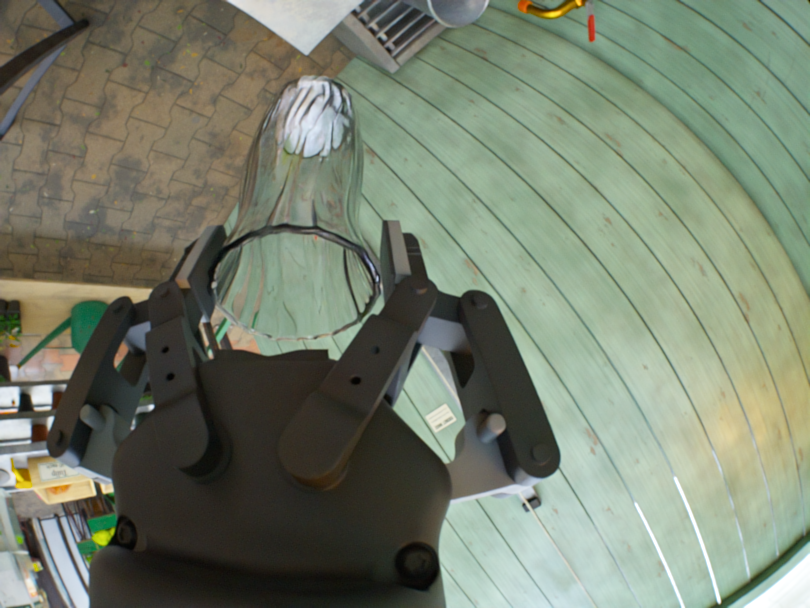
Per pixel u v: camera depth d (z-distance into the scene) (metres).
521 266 0.676
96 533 1.968
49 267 0.767
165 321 0.075
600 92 0.549
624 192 0.547
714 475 0.396
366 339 0.073
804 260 0.249
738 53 0.151
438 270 0.780
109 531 2.124
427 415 0.783
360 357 0.069
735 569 0.270
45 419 0.581
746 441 0.358
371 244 0.884
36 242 0.648
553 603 0.557
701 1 0.133
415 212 0.815
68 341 1.097
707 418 0.432
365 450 0.061
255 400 0.065
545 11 0.365
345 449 0.052
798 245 0.255
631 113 0.514
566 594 0.545
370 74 0.911
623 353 0.555
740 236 0.390
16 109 0.244
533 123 0.649
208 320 0.105
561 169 0.622
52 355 1.049
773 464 0.291
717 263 0.431
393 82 0.861
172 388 0.057
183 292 0.090
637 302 0.541
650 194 0.514
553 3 0.466
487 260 0.717
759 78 0.144
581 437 0.591
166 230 1.138
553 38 0.591
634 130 0.516
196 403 0.054
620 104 0.526
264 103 0.957
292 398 0.067
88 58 0.375
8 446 0.286
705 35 0.189
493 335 0.084
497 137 0.699
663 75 0.384
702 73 0.272
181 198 1.069
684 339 0.479
